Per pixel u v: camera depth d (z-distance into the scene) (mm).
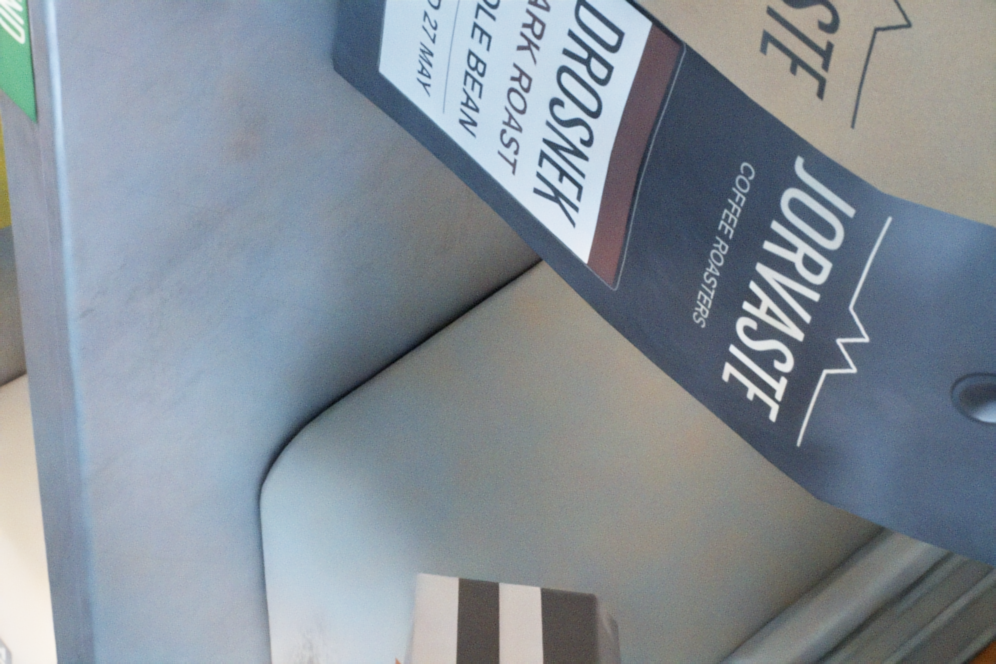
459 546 939
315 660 1040
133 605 980
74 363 835
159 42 747
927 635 913
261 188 842
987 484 698
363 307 949
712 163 682
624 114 702
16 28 728
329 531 959
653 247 721
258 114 810
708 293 709
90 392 852
